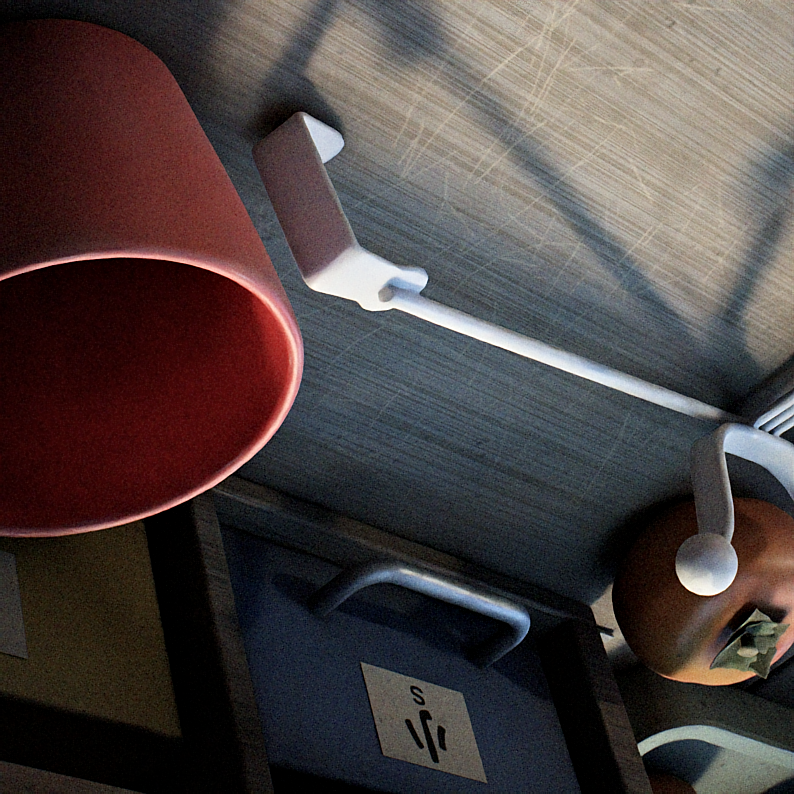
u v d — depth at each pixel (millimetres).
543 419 744
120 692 623
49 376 575
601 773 785
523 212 664
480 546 790
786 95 660
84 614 632
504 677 782
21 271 479
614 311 712
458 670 763
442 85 615
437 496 759
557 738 784
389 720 712
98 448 565
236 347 559
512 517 782
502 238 670
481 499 768
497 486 765
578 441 760
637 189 672
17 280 590
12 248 482
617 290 705
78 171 503
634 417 759
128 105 531
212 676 649
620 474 782
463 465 750
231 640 658
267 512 719
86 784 574
